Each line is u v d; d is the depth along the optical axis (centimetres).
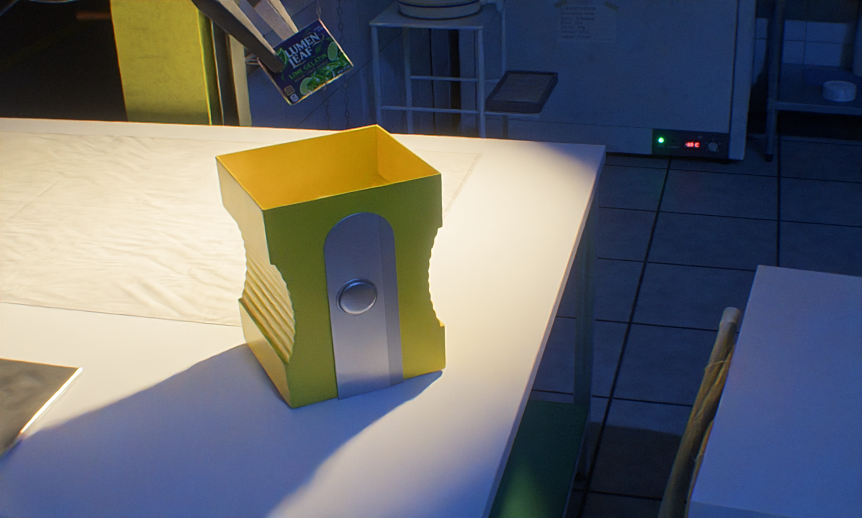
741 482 127.3
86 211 208.3
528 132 444.2
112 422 146.7
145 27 247.3
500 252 187.5
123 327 169.2
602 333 325.0
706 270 357.2
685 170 430.7
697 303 338.5
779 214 392.7
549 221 197.6
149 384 154.8
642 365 308.9
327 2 316.4
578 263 237.9
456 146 231.1
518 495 225.8
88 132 247.5
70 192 216.8
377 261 143.2
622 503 256.5
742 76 412.4
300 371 145.9
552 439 242.4
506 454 140.9
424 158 225.5
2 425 144.5
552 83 355.7
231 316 171.1
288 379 145.7
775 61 416.8
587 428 256.8
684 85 419.7
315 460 138.3
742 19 402.7
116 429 145.2
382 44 366.8
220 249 191.9
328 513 129.1
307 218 136.9
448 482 133.6
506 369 155.5
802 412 139.0
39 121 255.8
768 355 151.4
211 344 164.0
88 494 133.0
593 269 237.8
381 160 159.1
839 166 430.1
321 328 144.4
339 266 141.3
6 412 147.2
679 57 415.2
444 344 153.4
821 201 401.4
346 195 137.7
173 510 130.1
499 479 137.5
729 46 408.5
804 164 432.8
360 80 349.8
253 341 158.1
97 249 193.5
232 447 141.2
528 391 154.1
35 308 175.4
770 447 132.9
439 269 182.9
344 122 339.7
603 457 272.6
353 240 140.5
